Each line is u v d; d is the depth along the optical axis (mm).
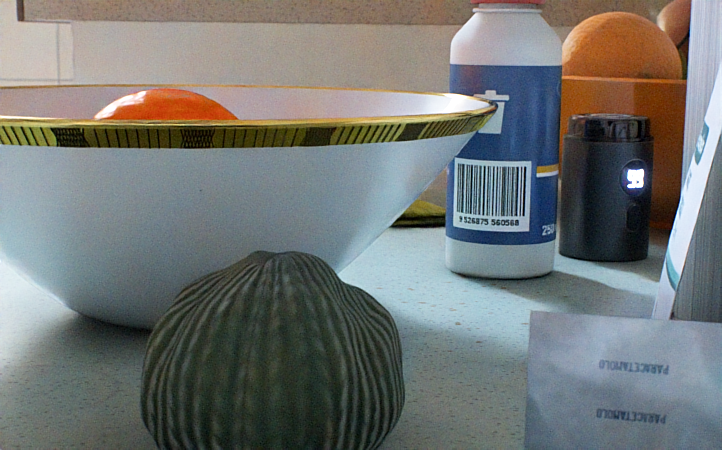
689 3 764
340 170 382
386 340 305
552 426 298
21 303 487
